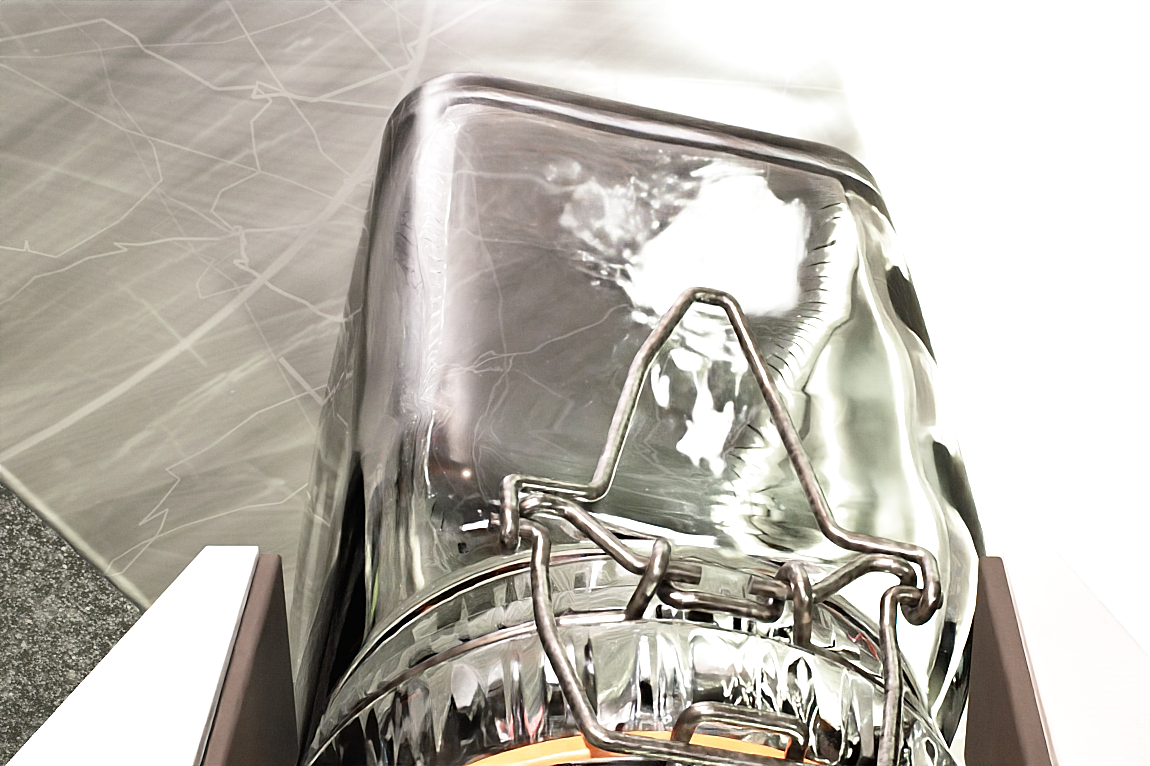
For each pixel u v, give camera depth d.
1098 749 0.171
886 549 0.199
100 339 0.285
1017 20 0.262
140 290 0.280
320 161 0.271
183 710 0.177
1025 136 0.271
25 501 0.300
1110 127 0.270
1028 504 0.303
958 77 0.266
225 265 0.279
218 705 0.180
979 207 0.276
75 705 0.178
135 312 0.282
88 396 0.290
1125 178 0.275
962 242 0.279
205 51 0.262
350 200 0.274
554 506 0.192
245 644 0.187
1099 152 0.272
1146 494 0.303
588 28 0.261
